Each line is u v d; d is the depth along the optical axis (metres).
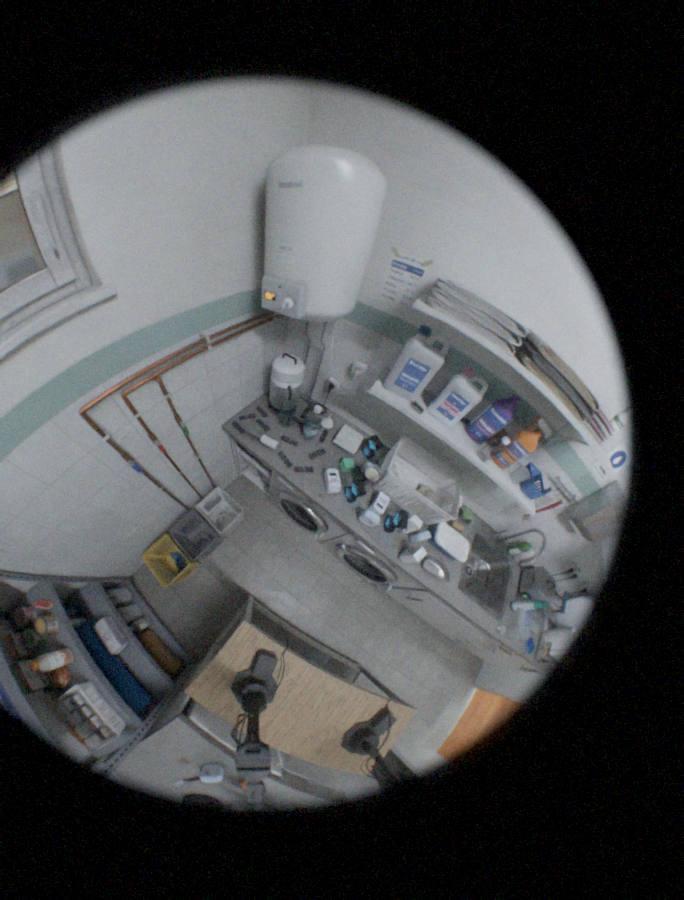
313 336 1.039
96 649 0.641
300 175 0.278
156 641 1.014
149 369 0.590
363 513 0.851
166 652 0.978
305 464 1.073
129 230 0.314
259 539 1.650
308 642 1.091
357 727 0.409
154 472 0.971
